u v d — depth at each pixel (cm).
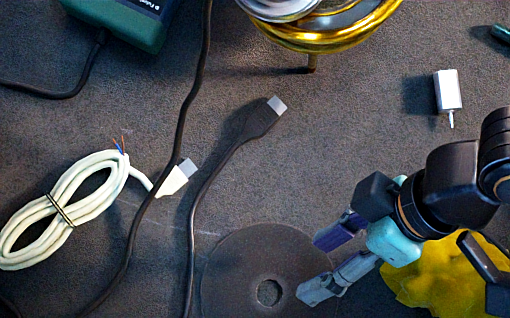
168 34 82.0
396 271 76.0
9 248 78.2
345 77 80.5
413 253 62.6
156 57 81.7
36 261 78.2
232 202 79.0
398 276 75.3
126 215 79.2
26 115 81.2
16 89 81.7
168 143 80.2
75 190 79.8
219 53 81.5
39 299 78.2
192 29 82.0
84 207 78.3
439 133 79.3
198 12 82.2
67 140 80.7
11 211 79.7
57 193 78.6
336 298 76.9
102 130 80.7
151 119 80.7
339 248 77.9
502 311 62.8
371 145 79.3
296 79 80.7
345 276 66.6
